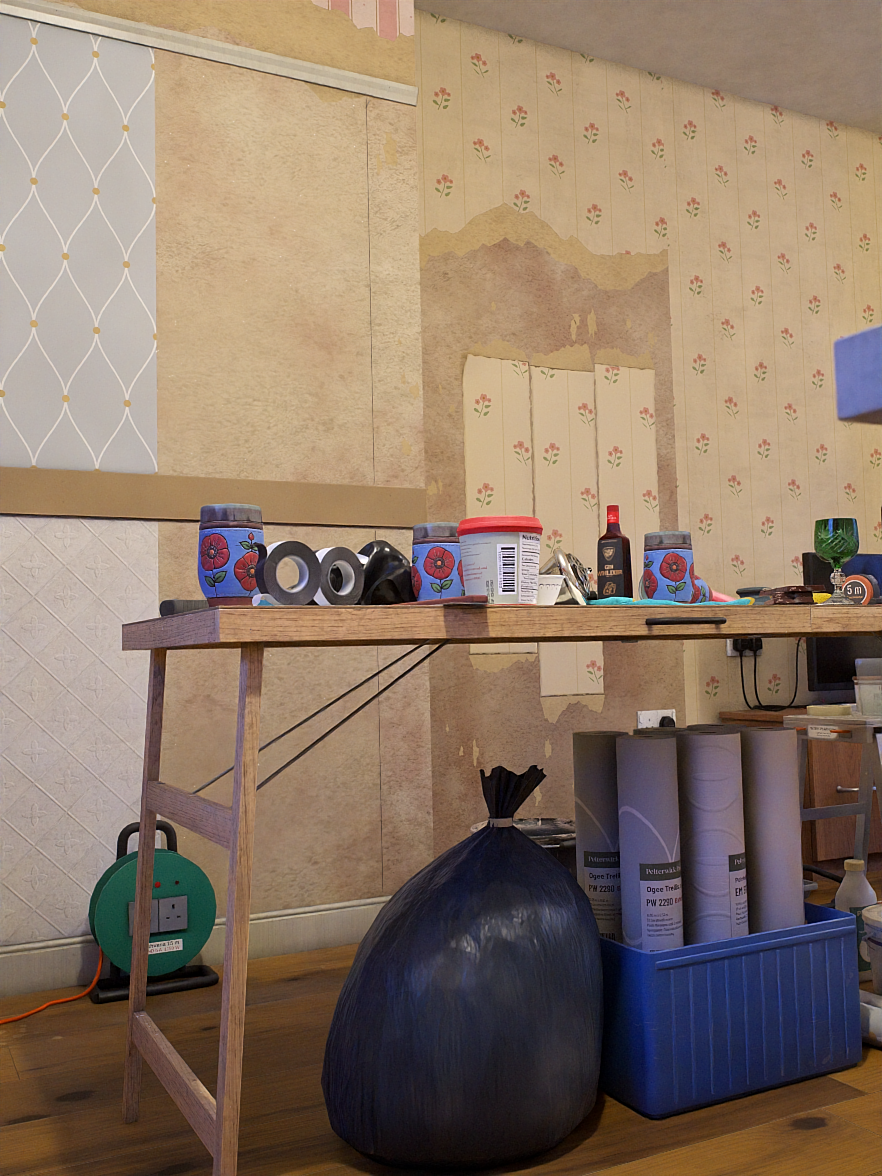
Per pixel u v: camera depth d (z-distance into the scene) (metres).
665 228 3.654
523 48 3.444
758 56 3.592
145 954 1.676
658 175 3.656
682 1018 1.639
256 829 2.588
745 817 1.857
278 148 2.728
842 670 3.480
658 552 1.802
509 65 3.416
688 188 3.711
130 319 2.534
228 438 2.621
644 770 1.723
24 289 2.433
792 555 3.812
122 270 2.533
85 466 2.467
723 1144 1.529
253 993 2.283
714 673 3.621
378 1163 1.498
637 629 1.508
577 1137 1.563
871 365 0.449
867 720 2.676
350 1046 1.502
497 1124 1.445
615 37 3.461
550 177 3.458
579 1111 1.527
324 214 2.772
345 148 2.811
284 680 2.643
